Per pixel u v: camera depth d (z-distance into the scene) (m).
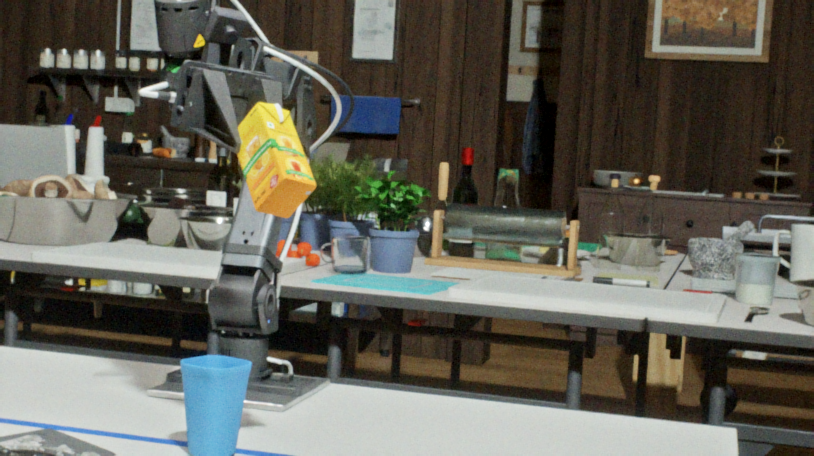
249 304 1.516
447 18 5.620
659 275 3.062
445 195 3.662
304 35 5.821
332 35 5.783
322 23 5.794
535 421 1.495
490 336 2.443
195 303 2.629
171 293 4.130
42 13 6.212
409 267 2.781
